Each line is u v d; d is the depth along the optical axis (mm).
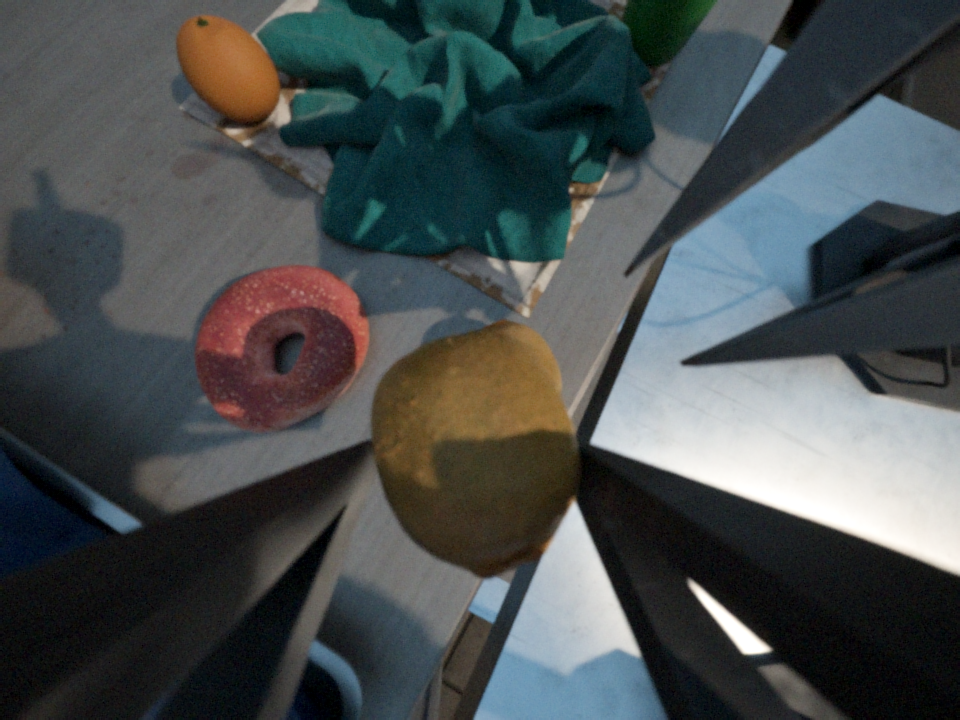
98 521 182
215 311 184
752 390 314
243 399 179
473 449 65
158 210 220
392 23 255
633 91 226
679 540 51
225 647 54
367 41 243
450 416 67
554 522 70
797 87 59
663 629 58
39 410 192
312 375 183
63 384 195
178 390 199
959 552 296
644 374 310
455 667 955
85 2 249
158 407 196
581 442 88
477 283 223
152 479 188
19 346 198
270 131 235
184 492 188
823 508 296
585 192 242
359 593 184
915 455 311
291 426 199
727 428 305
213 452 193
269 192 228
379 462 74
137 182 223
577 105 199
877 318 60
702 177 68
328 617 181
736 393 312
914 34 53
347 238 215
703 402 308
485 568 69
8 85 231
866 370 317
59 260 210
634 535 72
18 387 193
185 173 226
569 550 276
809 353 65
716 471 297
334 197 216
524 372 75
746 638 271
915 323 58
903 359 320
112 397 196
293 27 212
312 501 60
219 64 192
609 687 258
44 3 246
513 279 225
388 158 211
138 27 247
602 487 74
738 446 302
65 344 200
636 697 258
